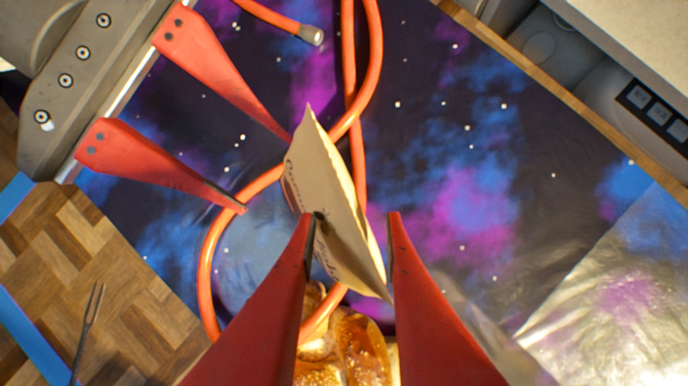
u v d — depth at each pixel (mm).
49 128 168
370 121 400
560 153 376
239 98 188
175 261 407
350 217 128
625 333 354
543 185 375
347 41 396
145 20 172
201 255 391
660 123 544
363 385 303
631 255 360
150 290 409
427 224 383
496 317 366
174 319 403
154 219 414
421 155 391
